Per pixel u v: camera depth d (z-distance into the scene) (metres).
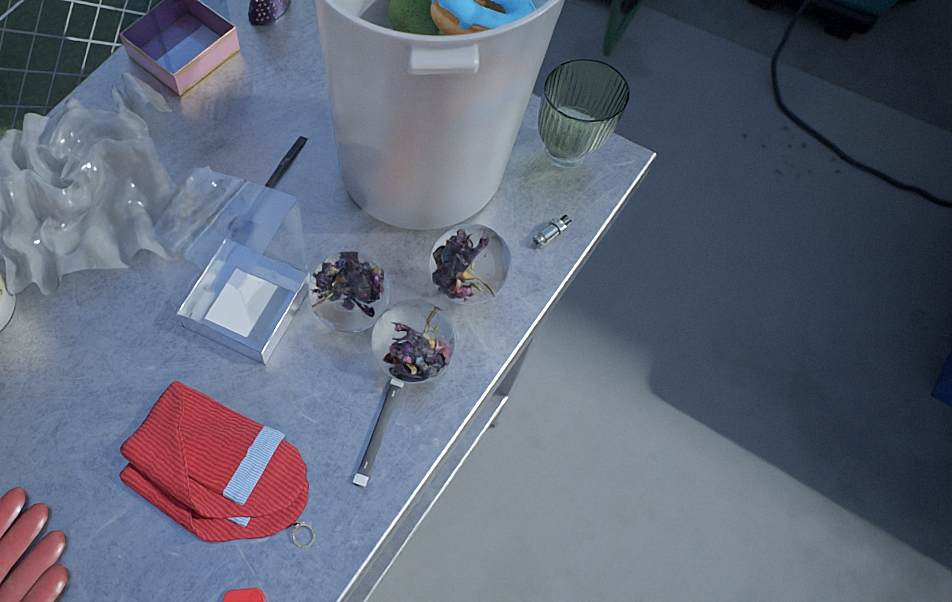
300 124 0.911
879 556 1.457
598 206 0.826
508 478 1.582
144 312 0.818
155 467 0.714
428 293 0.798
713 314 1.699
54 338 0.814
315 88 0.933
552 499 1.556
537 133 0.875
